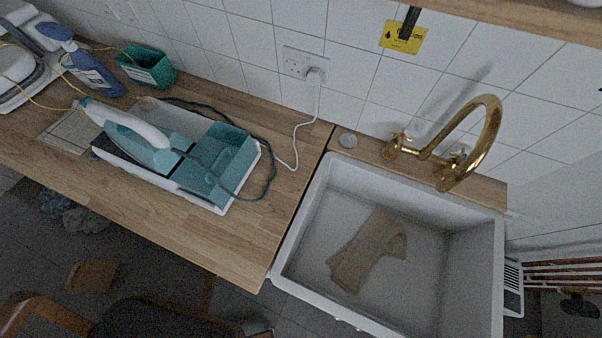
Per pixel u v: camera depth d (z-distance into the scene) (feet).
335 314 1.801
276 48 2.088
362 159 2.440
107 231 4.940
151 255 4.725
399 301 2.503
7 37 3.314
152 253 4.744
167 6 2.196
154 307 2.861
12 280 4.471
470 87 1.670
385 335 1.742
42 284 4.446
